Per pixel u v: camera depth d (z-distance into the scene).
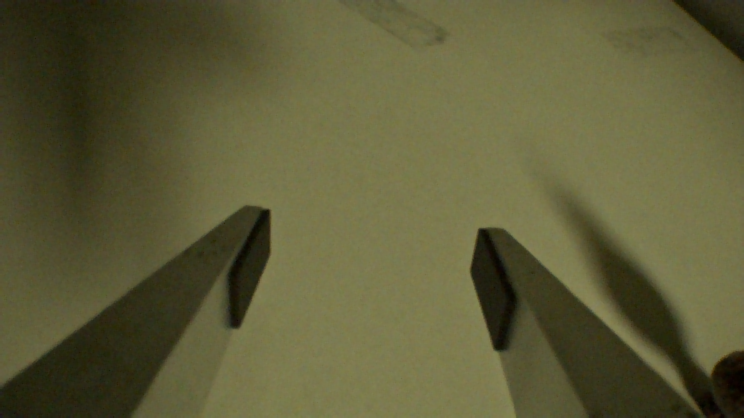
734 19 0.424
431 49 0.390
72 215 0.269
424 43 0.395
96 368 0.065
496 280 0.106
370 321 0.238
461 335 0.236
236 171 0.296
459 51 0.390
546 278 0.102
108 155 0.299
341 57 0.377
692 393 0.223
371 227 0.274
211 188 0.287
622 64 0.391
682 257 0.272
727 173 0.317
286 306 0.241
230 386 0.215
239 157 0.304
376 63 0.374
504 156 0.316
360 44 0.389
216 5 0.416
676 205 0.297
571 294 0.096
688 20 0.442
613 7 0.449
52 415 0.057
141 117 0.322
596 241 0.276
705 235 0.283
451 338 0.235
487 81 0.367
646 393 0.070
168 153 0.303
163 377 0.067
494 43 0.400
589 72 0.381
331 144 0.315
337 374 0.221
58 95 0.332
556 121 0.341
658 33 0.424
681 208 0.295
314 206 0.282
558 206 0.291
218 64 0.363
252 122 0.325
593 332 0.084
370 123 0.330
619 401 0.068
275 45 0.382
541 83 0.369
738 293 0.259
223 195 0.284
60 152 0.299
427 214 0.282
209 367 0.089
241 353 0.225
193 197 0.282
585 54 0.397
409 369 0.224
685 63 0.396
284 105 0.337
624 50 0.404
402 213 0.282
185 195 0.282
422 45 0.393
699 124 0.347
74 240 0.259
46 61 0.356
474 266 0.127
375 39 0.395
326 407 0.211
